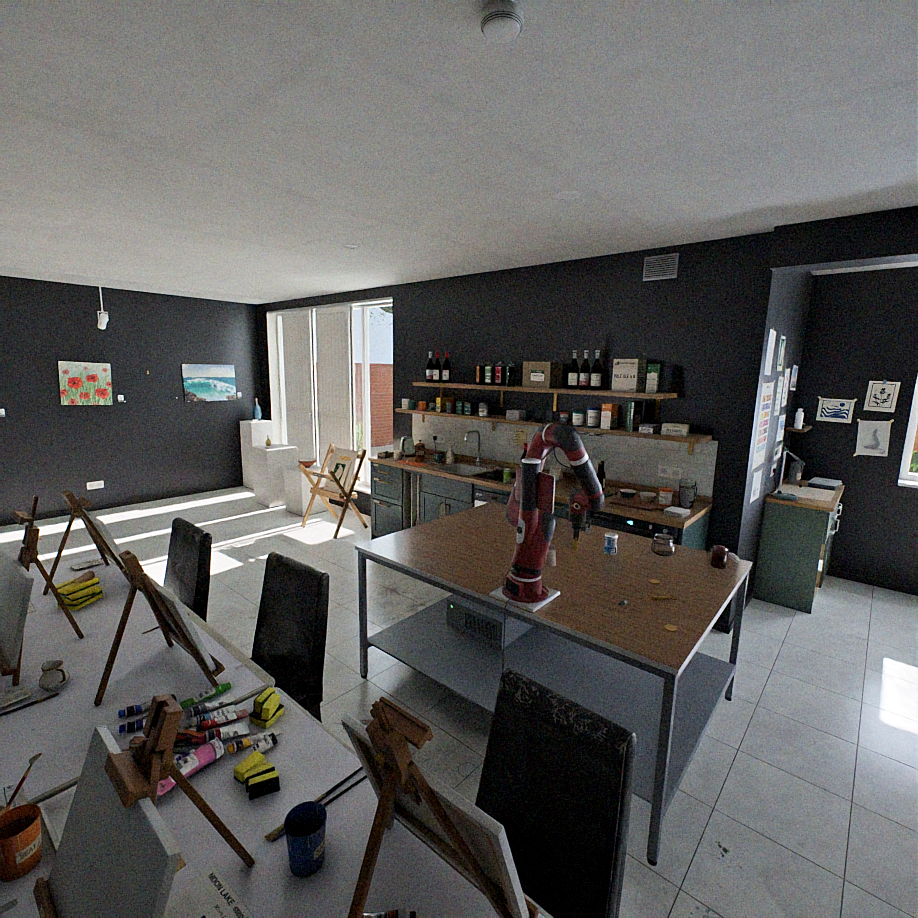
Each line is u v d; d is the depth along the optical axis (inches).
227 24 50.68
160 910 29.14
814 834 78.30
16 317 210.26
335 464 221.19
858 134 71.19
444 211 109.92
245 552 190.83
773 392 143.65
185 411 265.67
